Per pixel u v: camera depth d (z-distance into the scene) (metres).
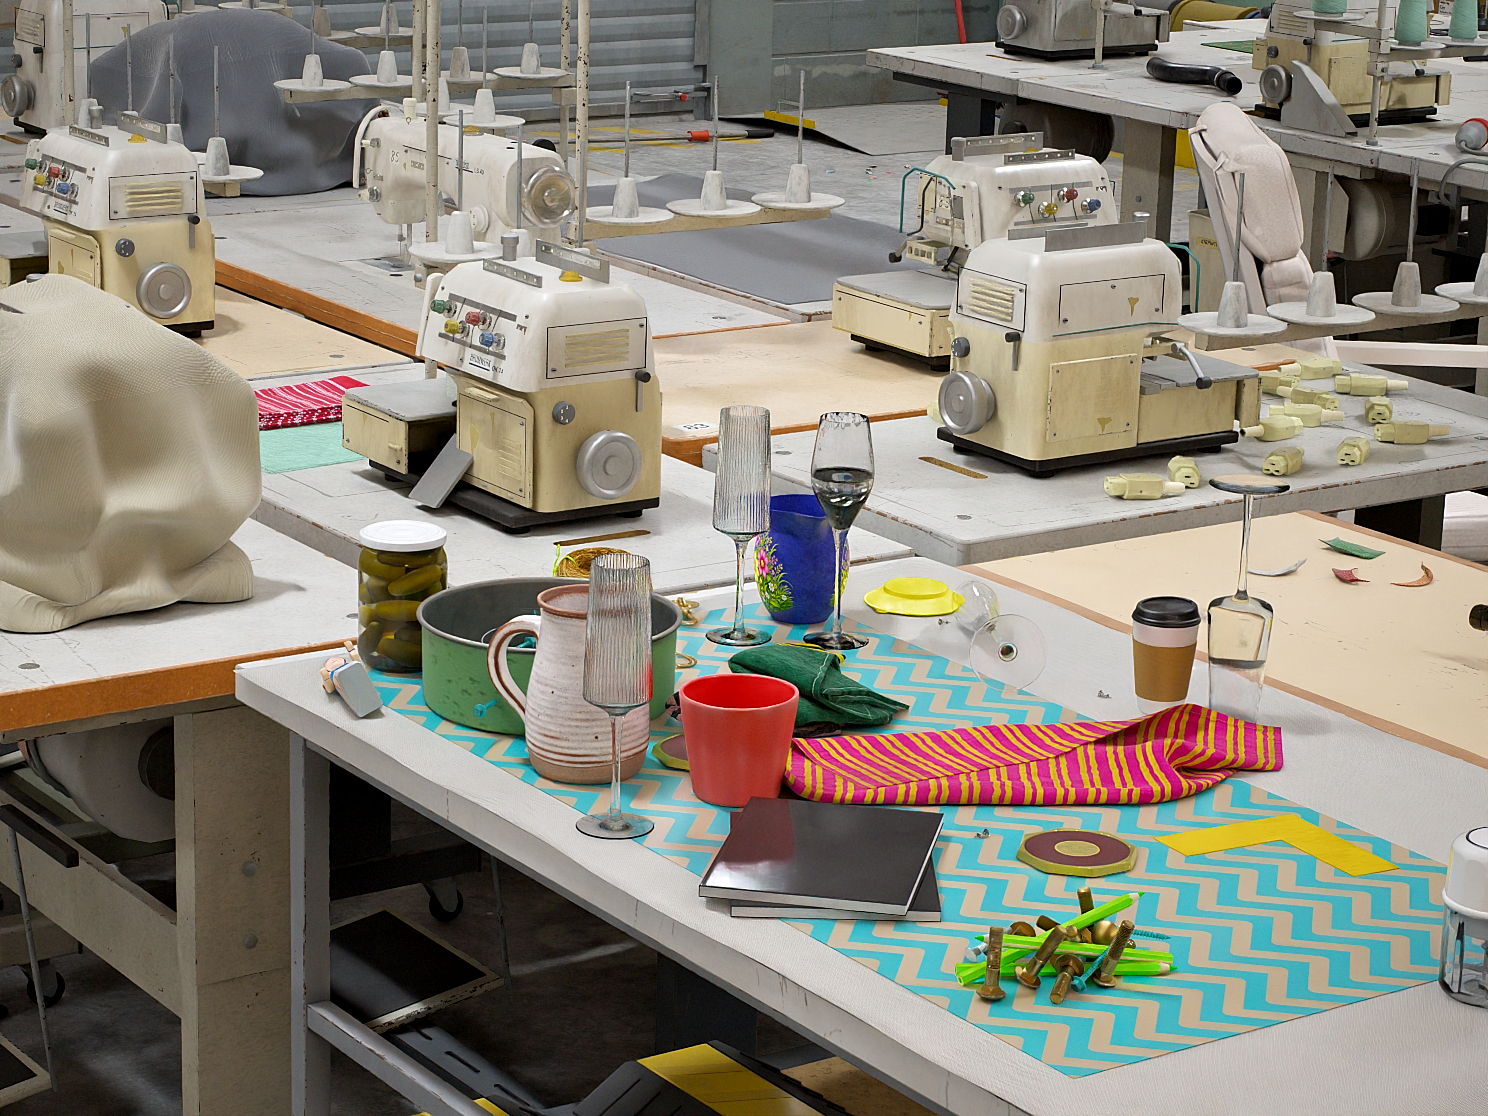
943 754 3.224
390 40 6.882
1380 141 7.127
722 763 3.055
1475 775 3.208
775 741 3.059
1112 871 2.938
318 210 6.113
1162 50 8.517
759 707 3.132
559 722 3.103
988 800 3.095
